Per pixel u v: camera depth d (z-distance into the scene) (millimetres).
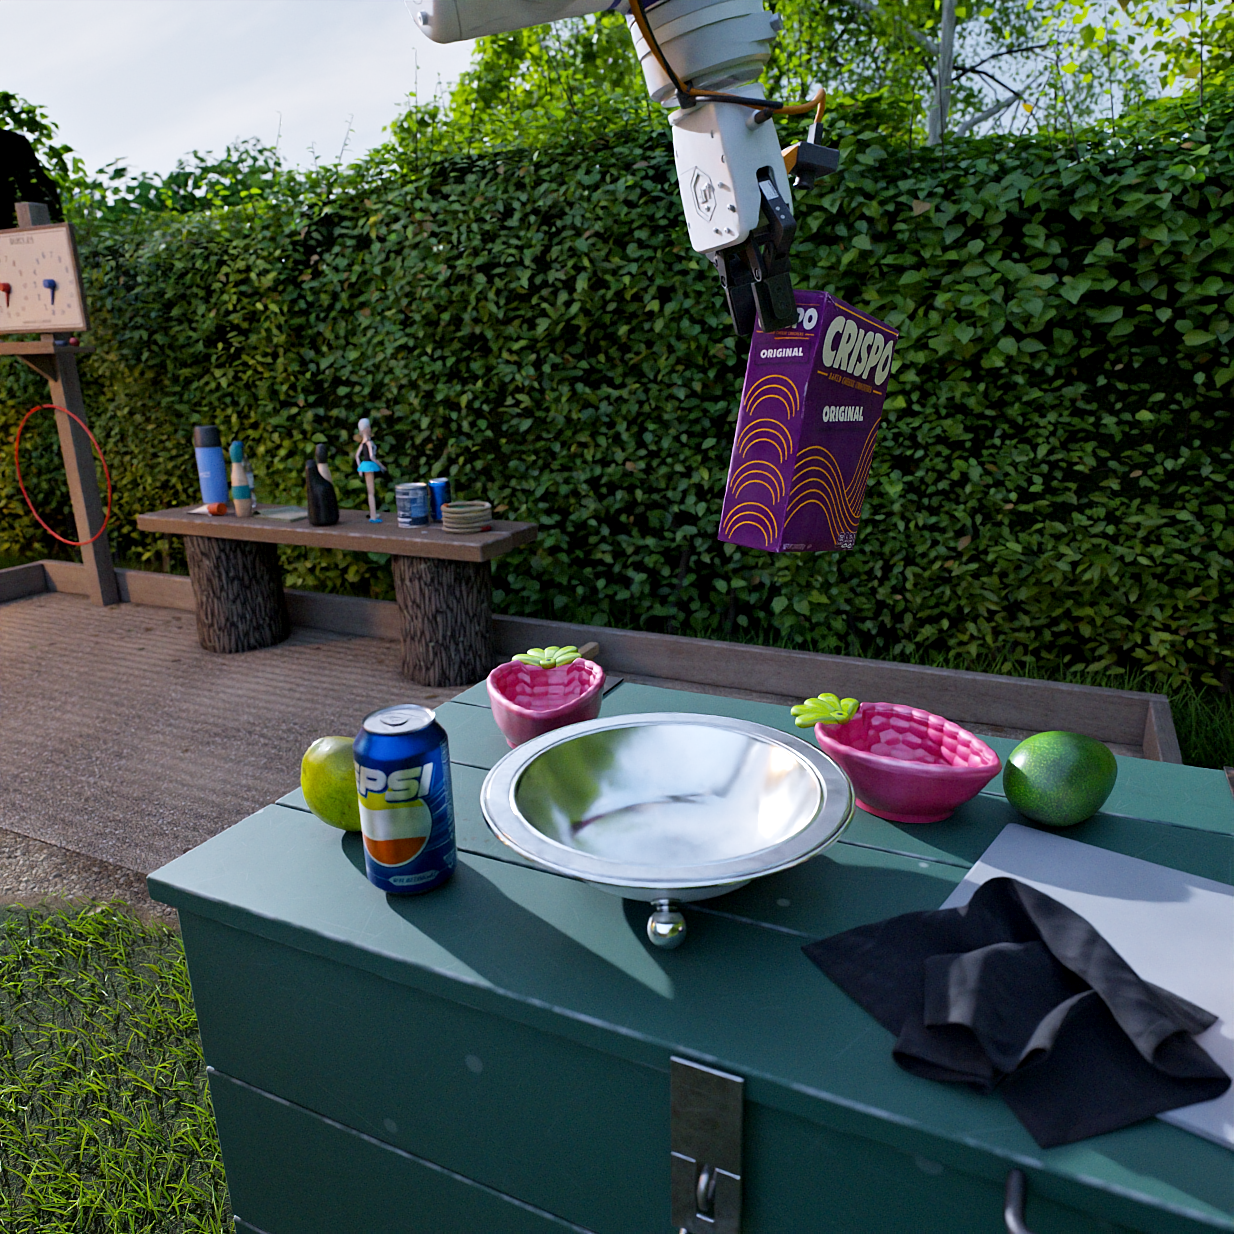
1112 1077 457
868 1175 474
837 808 595
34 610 3485
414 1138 629
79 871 1724
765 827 662
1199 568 2386
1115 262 2305
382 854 616
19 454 4122
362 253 3098
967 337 2319
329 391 3408
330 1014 632
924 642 2670
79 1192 1063
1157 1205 399
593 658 2658
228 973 671
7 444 4325
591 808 696
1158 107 2368
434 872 626
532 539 2633
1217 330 2129
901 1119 445
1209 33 3838
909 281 2396
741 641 2960
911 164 2509
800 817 628
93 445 4166
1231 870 642
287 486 3463
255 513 2833
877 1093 459
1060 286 2258
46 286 3110
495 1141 593
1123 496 2411
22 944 1513
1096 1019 488
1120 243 2191
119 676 2750
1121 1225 421
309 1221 713
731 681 2542
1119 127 2384
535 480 2999
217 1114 729
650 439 2805
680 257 2665
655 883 517
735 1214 498
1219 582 2382
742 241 702
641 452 2850
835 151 730
